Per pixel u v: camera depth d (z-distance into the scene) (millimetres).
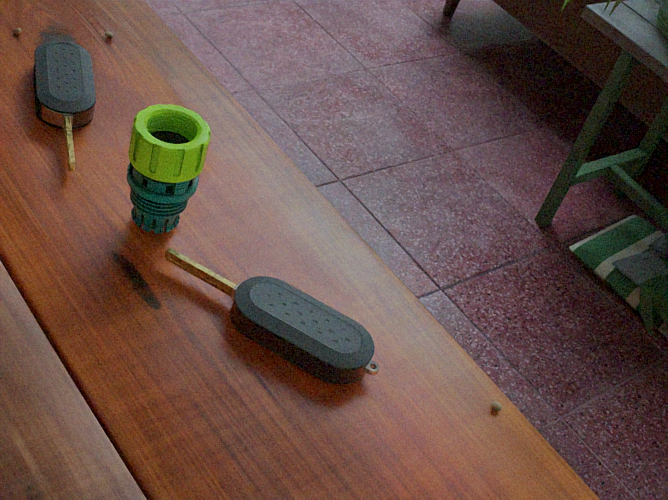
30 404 392
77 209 483
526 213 1899
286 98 1967
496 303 1679
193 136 462
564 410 1534
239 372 435
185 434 402
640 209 2028
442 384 463
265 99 1944
